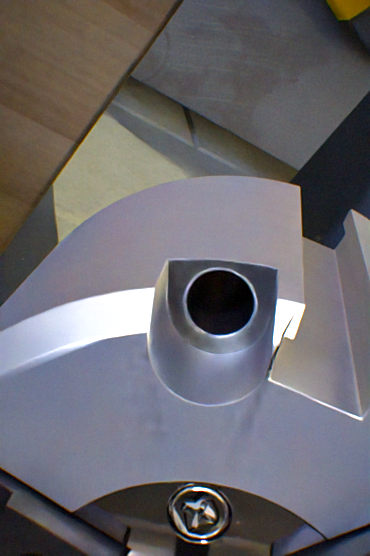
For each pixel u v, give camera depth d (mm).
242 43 869
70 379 83
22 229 529
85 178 749
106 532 87
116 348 82
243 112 919
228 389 85
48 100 220
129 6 208
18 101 218
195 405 82
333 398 83
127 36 212
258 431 82
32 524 83
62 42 211
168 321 92
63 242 127
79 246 110
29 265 509
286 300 82
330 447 82
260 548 86
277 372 83
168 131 923
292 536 85
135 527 87
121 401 83
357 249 113
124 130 858
